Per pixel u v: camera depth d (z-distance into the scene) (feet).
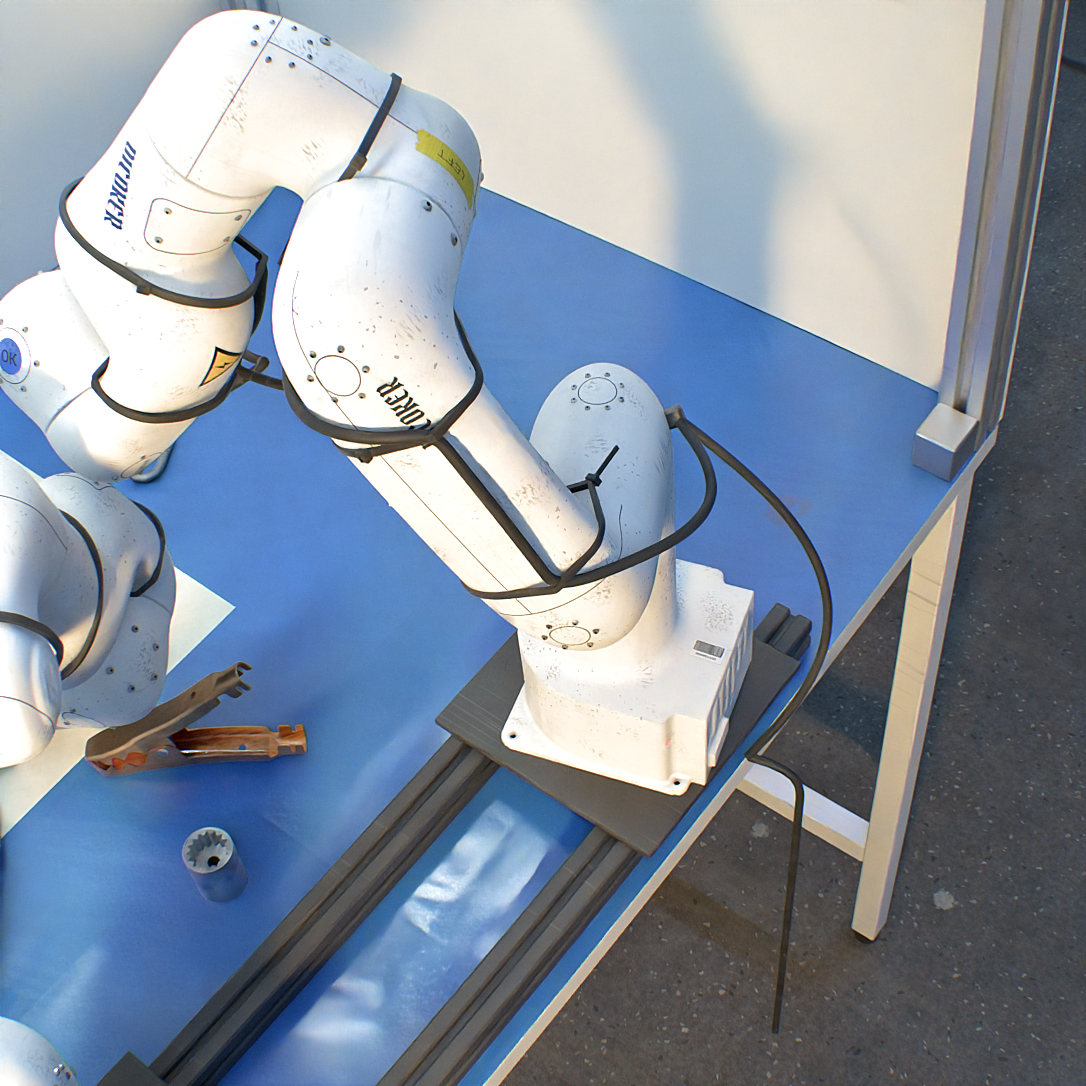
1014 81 3.316
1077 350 8.363
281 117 2.434
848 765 6.922
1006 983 6.220
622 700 3.332
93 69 4.688
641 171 4.478
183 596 4.066
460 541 2.586
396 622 3.964
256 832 3.623
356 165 2.415
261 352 4.603
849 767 6.916
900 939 6.389
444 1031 3.188
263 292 2.859
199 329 2.692
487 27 4.477
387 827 3.495
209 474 4.323
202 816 3.659
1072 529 7.620
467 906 3.468
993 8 3.226
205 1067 3.171
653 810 3.445
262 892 3.525
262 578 4.084
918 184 3.863
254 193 2.574
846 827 5.943
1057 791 6.743
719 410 4.319
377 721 3.787
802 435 4.241
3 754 2.533
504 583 2.653
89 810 3.690
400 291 2.335
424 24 4.638
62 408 2.913
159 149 2.502
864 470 4.149
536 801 3.620
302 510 4.216
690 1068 6.127
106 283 2.688
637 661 3.347
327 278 2.321
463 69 4.665
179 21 4.879
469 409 2.419
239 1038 3.230
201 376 2.761
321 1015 3.331
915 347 4.243
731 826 6.787
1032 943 6.317
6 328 2.902
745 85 4.012
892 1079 6.019
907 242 4.014
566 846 3.542
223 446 4.383
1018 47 3.251
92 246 2.674
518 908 3.456
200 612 4.030
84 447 2.899
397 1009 3.328
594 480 2.746
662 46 4.103
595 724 3.384
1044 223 9.014
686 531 2.718
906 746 5.259
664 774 3.441
